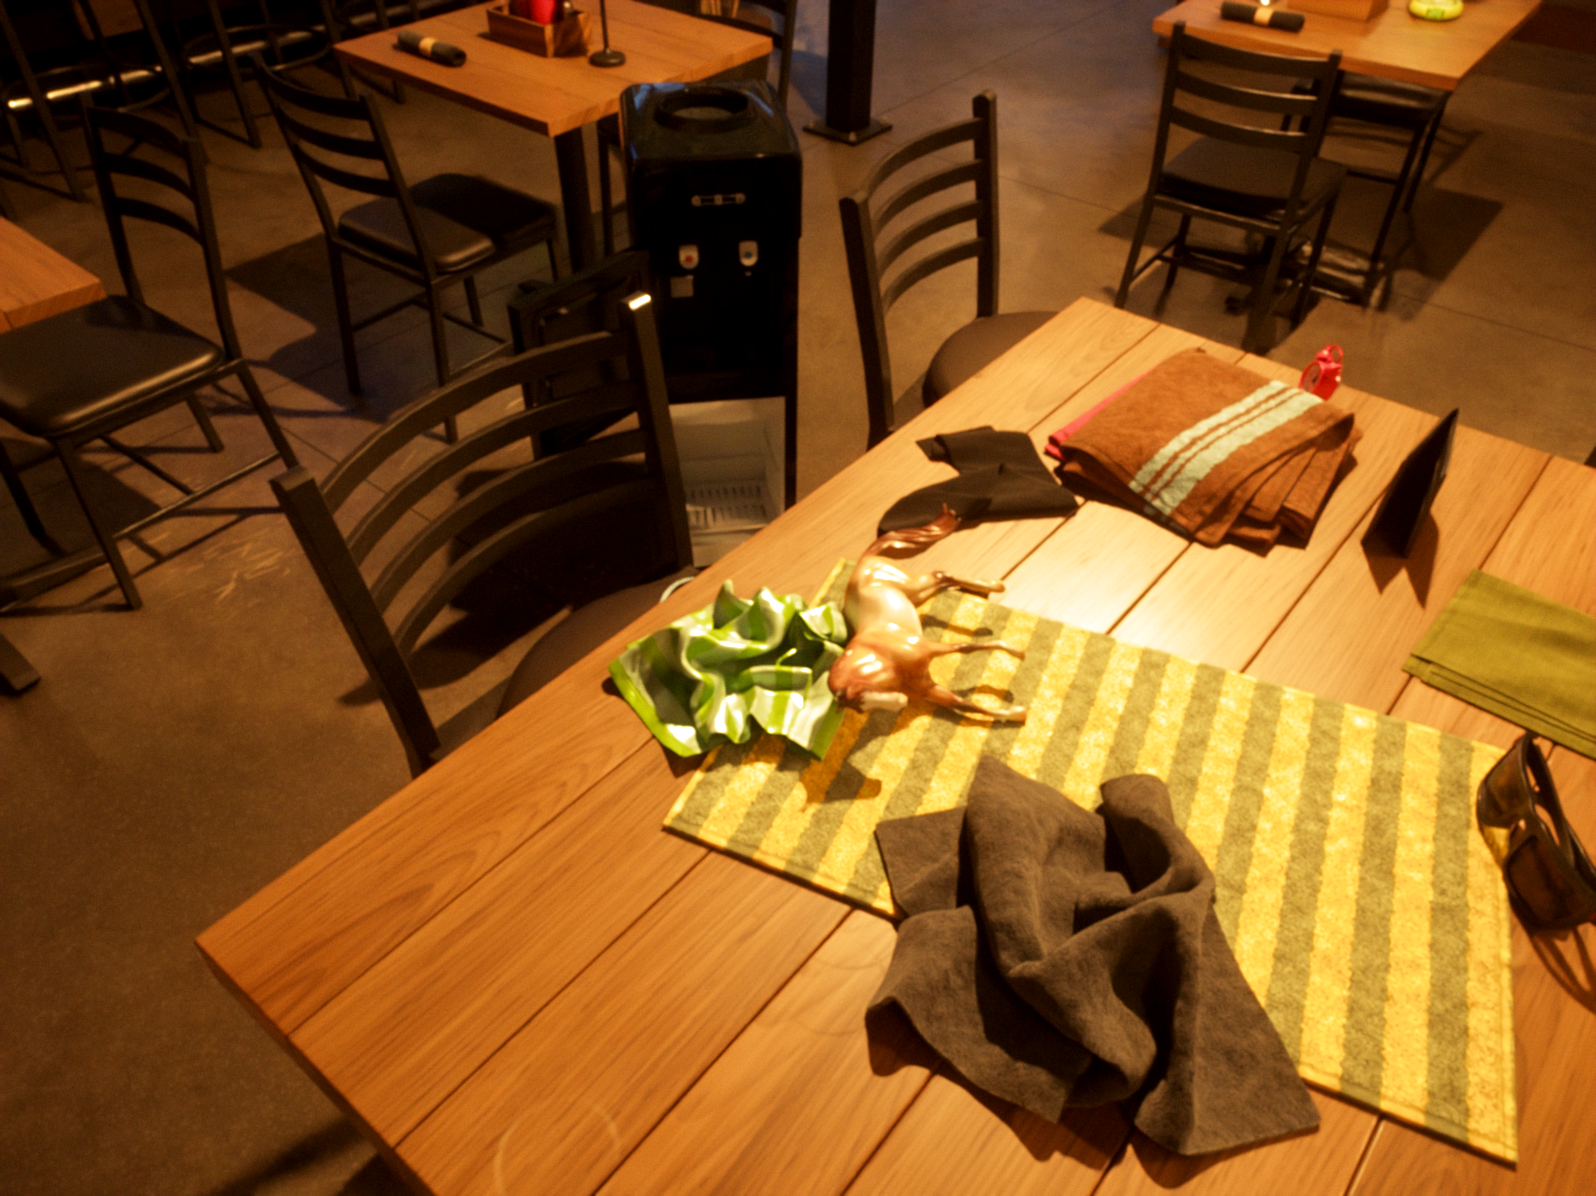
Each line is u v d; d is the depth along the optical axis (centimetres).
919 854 76.3
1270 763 82.9
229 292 351.9
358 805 210.3
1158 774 82.0
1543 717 86.6
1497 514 105.3
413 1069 66.3
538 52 284.7
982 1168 62.5
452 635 243.1
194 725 224.2
